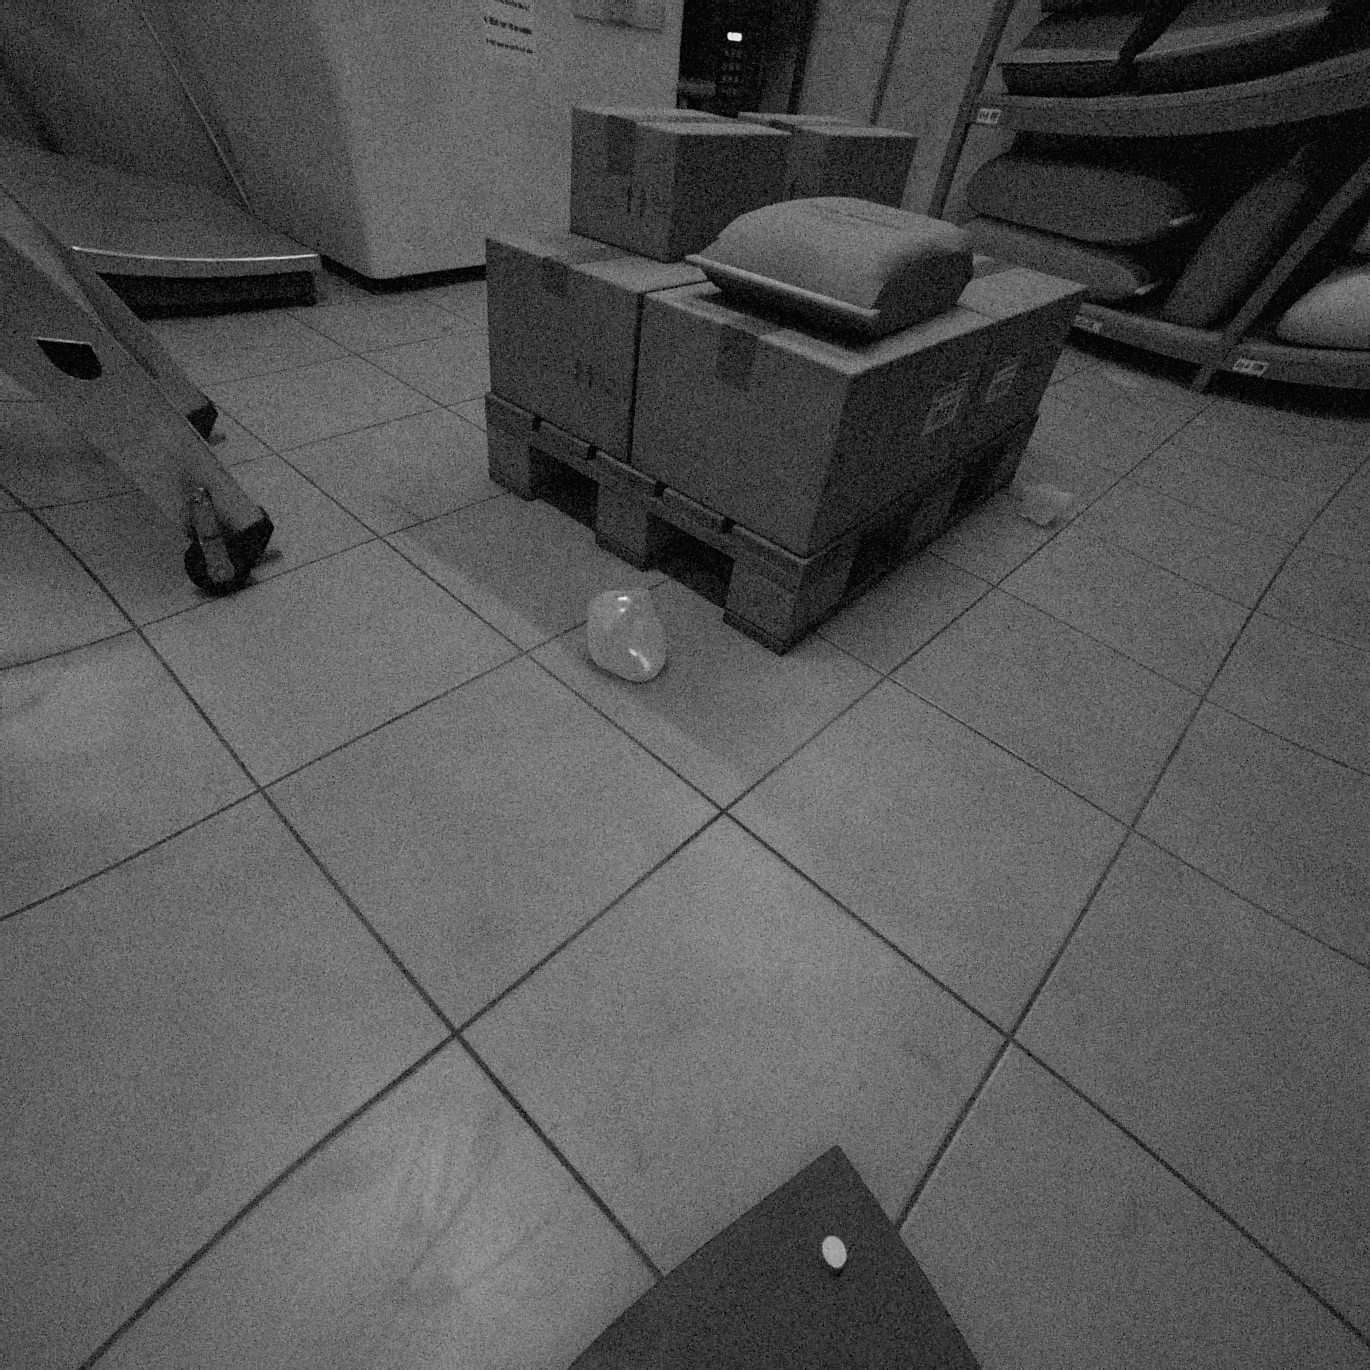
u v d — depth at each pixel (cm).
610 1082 58.2
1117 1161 58.2
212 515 89.1
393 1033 58.9
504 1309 47.6
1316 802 90.6
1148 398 199.6
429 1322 47.0
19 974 59.7
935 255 86.6
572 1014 61.8
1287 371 195.5
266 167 192.5
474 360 161.6
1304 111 183.8
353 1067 56.6
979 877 76.7
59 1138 52.8
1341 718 103.5
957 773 87.2
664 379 91.6
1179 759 93.4
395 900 67.4
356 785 76.1
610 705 88.7
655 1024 62.0
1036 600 116.7
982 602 114.4
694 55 265.8
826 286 79.7
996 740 92.1
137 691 81.7
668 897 70.8
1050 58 205.7
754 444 87.3
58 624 88.0
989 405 114.2
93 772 73.3
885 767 86.5
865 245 79.4
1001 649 106.0
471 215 190.9
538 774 79.9
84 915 63.0
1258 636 117.1
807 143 111.6
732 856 75.0
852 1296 48.9
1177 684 105.1
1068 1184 56.5
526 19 178.4
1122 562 129.4
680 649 97.9
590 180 100.3
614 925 68.1
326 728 81.1
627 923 68.4
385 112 165.7
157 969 60.2
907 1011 65.2
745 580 97.0
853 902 72.8
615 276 91.9
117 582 94.8
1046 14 241.6
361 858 70.1
